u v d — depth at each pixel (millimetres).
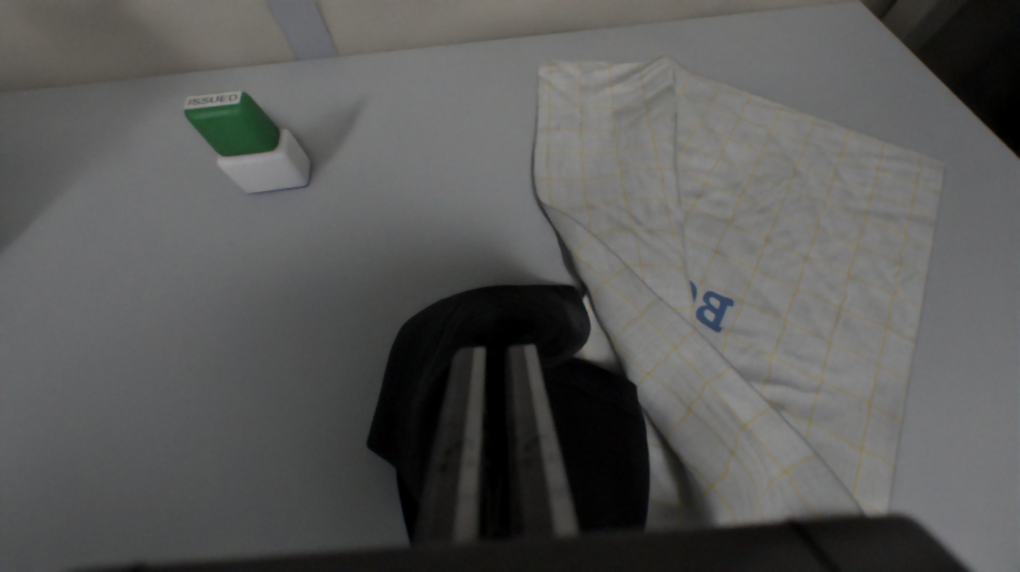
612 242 245
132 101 330
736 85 333
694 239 260
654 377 201
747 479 178
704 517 167
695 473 173
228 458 204
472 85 336
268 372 224
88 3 292
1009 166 290
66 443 207
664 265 235
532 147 302
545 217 272
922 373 221
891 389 215
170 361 227
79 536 188
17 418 213
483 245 262
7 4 284
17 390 220
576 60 350
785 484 192
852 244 258
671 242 243
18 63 321
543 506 51
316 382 221
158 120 319
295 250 261
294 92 333
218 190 285
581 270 229
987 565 181
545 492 53
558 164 291
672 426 187
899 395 214
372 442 189
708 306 238
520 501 53
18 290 249
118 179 291
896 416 209
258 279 251
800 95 327
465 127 313
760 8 384
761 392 215
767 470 193
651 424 205
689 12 376
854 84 333
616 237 246
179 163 297
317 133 311
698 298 241
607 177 278
